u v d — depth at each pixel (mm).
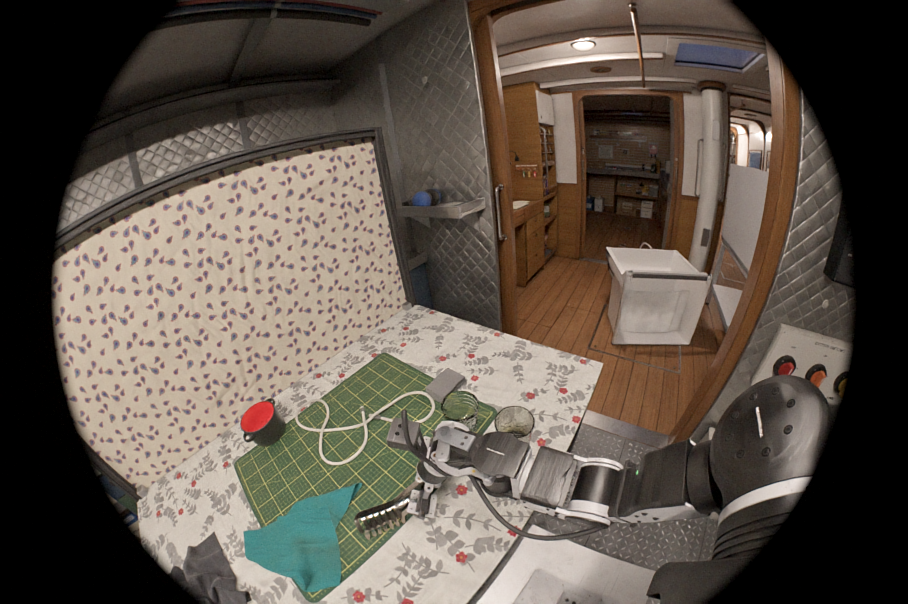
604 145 4767
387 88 1067
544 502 247
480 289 1317
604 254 3243
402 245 1008
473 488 459
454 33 760
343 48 976
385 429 609
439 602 262
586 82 1896
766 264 500
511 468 282
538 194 2673
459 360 810
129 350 359
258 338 665
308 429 607
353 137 738
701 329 1710
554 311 2311
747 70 746
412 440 348
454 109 944
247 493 427
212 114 840
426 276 1489
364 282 941
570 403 606
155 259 402
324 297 825
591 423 1298
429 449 401
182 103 624
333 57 1047
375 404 685
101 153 443
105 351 302
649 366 1549
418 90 987
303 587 255
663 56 1051
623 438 1163
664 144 3956
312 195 717
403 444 343
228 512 373
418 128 1089
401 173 1278
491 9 667
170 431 444
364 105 1205
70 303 217
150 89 487
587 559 451
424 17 775
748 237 1132
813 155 262
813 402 65
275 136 1150
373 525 359
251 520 370
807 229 354
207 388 545
